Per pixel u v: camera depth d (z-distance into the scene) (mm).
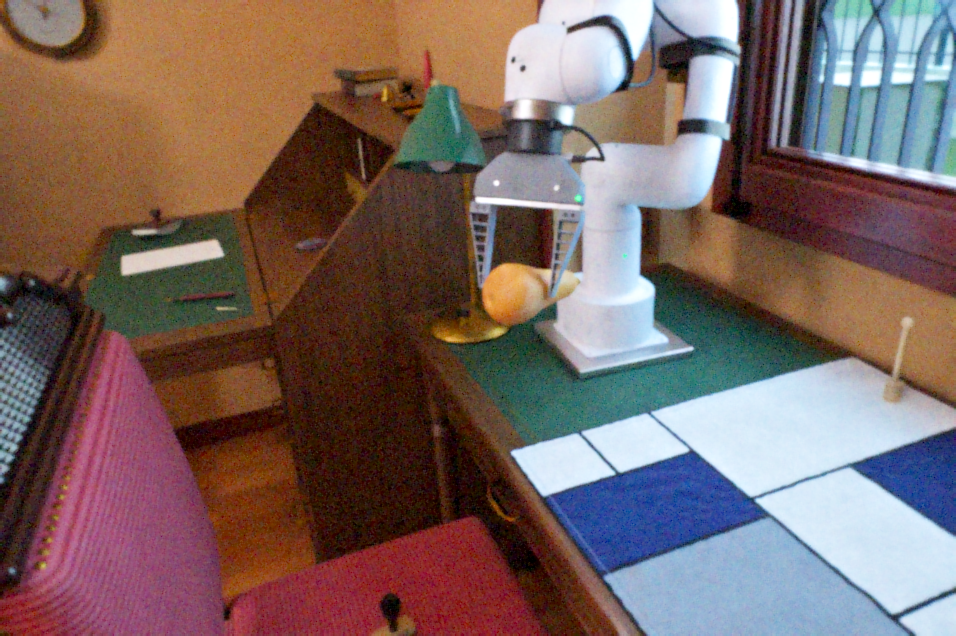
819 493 696
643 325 977
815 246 1014
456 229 1224
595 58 675
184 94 1852
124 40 1760
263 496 1953
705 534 654
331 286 1177
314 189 2033
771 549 632
